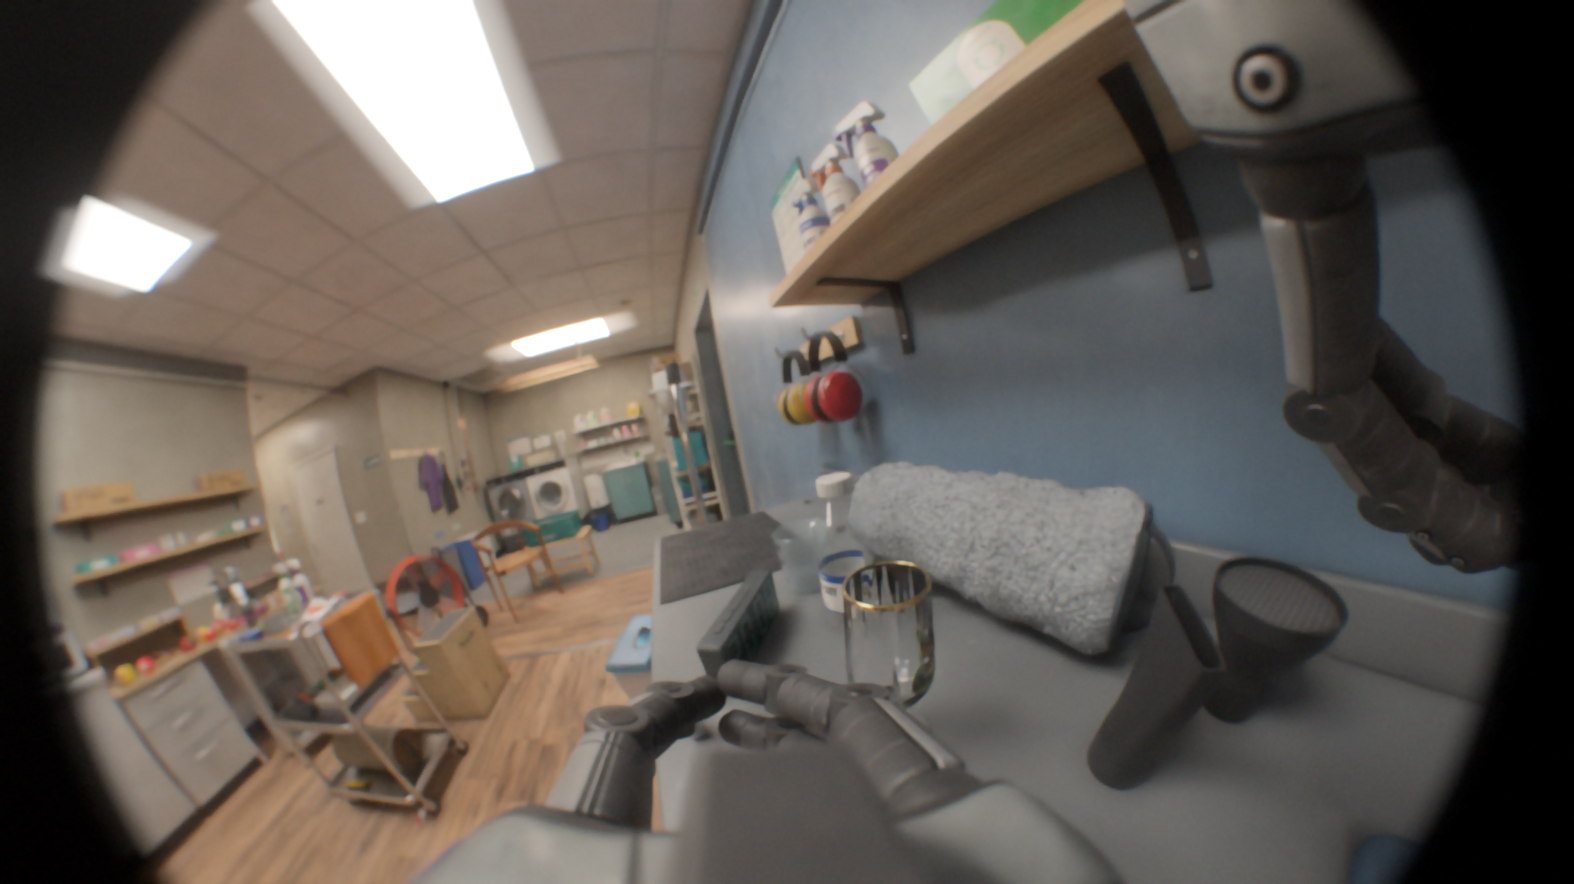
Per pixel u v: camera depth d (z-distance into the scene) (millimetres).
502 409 4327
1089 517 181
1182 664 60
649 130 982
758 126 712
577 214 1437
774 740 93
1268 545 80
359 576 1672
